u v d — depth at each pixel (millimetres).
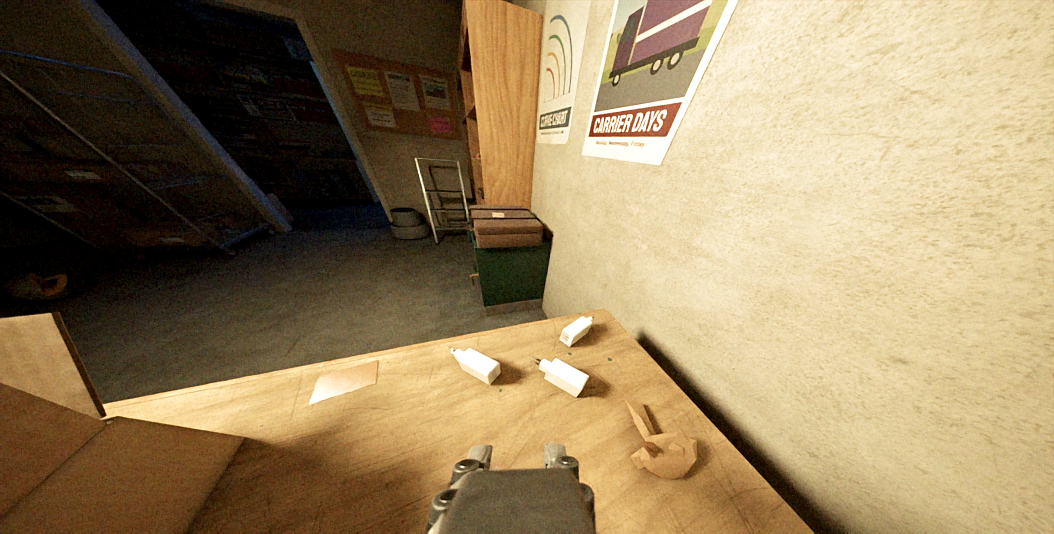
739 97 334
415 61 1783
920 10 201
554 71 844
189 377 967
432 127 2113
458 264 2082
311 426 255
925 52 202
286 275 1679
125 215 1730
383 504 207
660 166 483
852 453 288
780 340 339
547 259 1269
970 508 220
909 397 241
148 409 254
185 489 186
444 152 2300
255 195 2060
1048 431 183
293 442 240
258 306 1373
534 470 60
